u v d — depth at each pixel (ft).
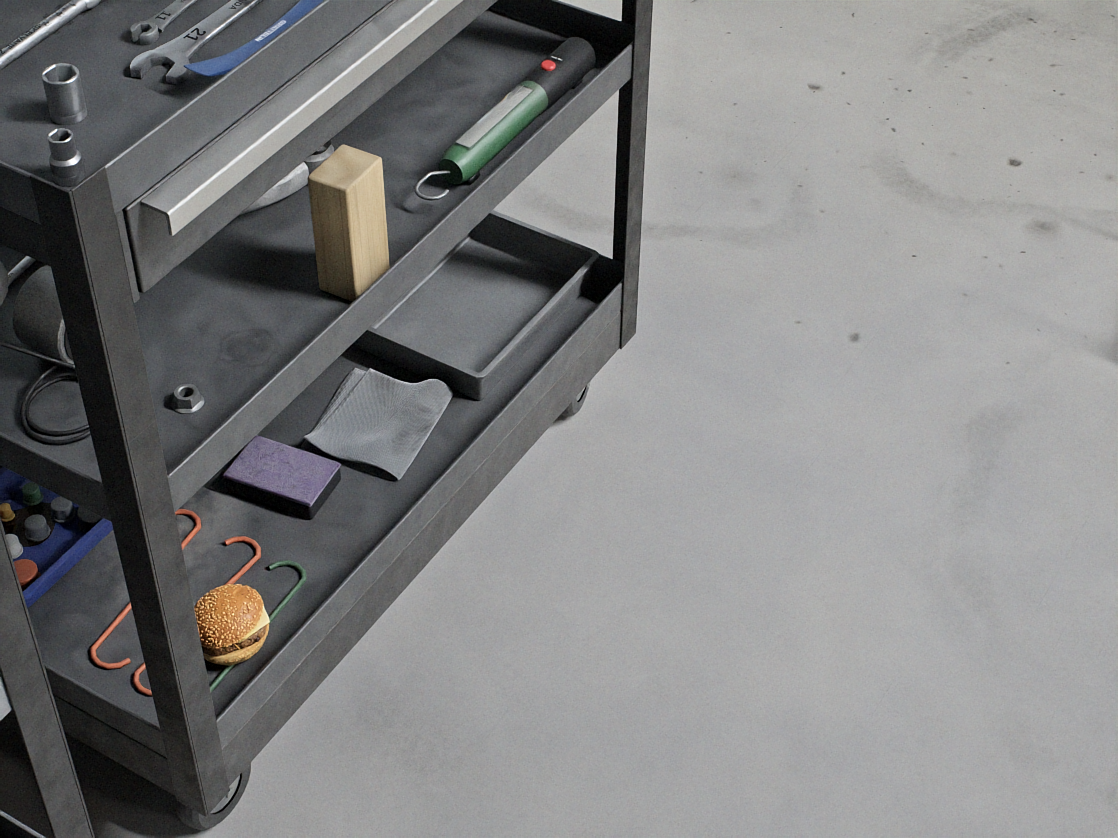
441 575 7.324
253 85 4.721
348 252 5.651
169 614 5.328
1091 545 7.469
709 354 8.274
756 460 7.798
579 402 7.928
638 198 7.196
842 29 10.199
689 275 8.670
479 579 7.310
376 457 6.786
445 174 6.195
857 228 8.935
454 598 7.239
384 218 5.750
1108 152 9.395
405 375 7.195
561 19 6.876
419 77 6.697
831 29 10.198
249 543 6.550
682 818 6.523
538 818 6.517
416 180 6.254
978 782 6.643
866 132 9.504
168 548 5.188
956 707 6.881
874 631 7.138
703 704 6.880
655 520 7.546
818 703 6.889
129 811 6.526
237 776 6.113
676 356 8.263
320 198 5.558
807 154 9.364
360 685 6.930
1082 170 9.284
